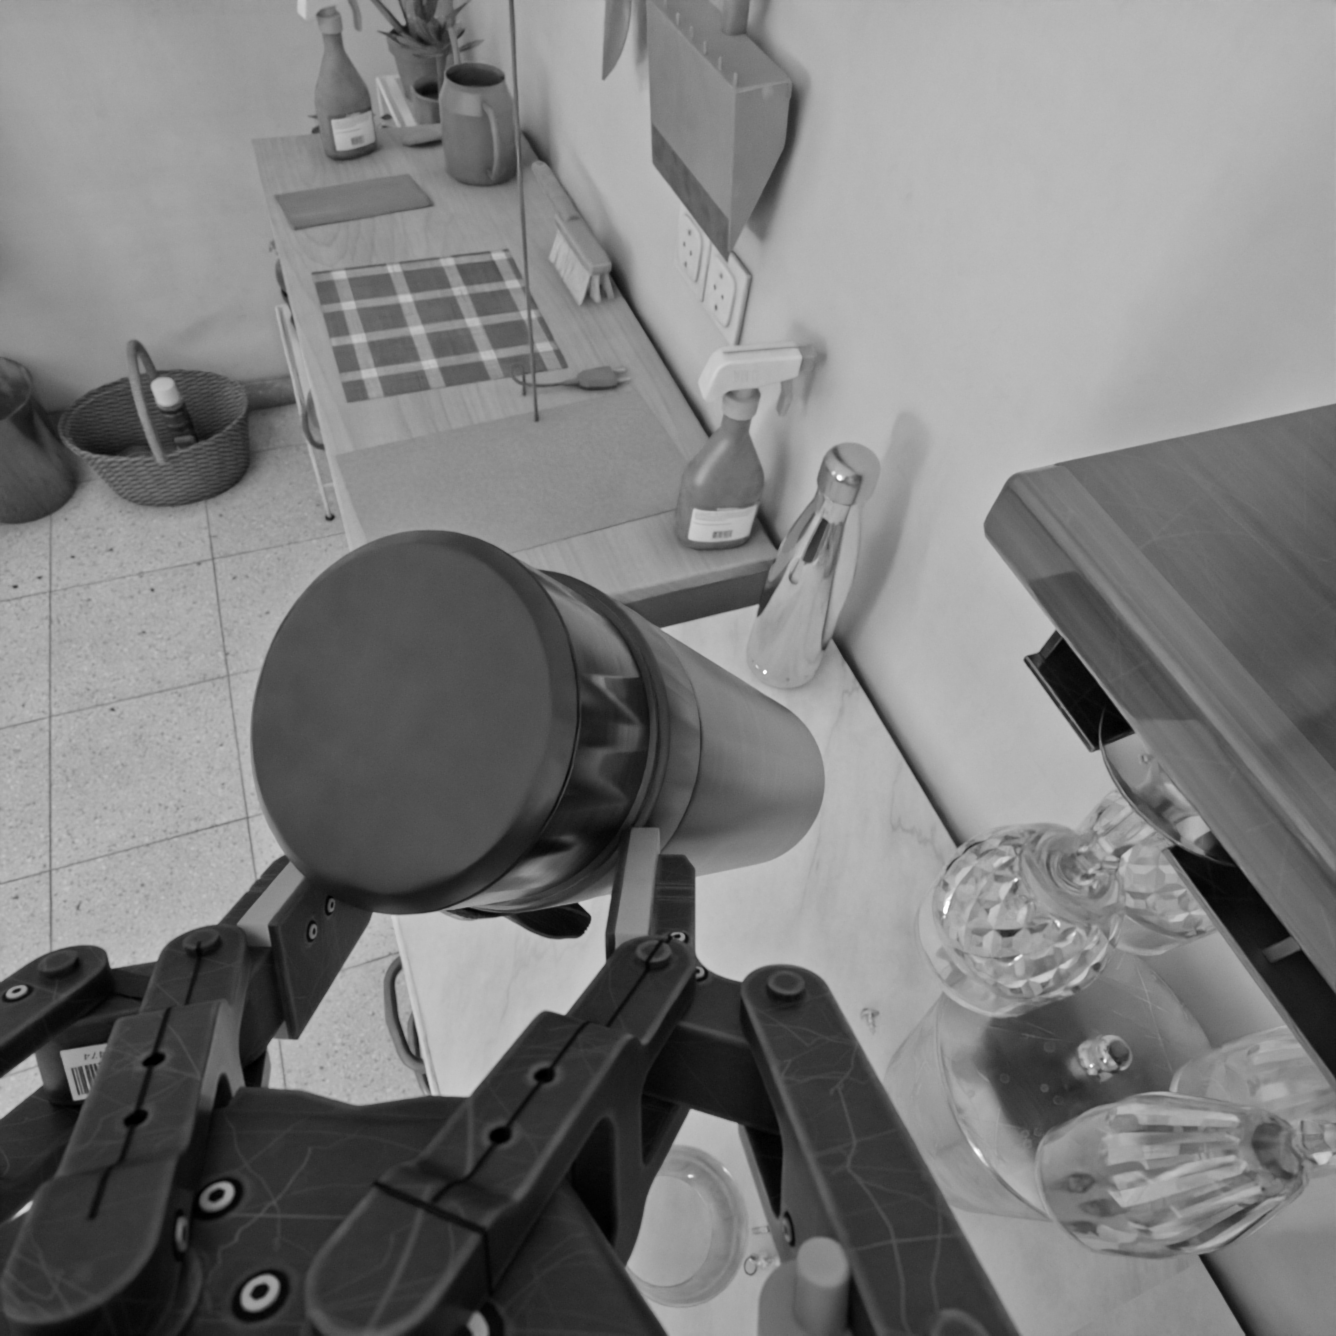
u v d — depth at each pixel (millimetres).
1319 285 384
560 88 1247
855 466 621
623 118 1063
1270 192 394
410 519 905
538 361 1073
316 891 150
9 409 1970
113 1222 77
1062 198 500
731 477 840
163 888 1523
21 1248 75
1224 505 247
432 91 1547
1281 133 383
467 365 1057
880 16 602
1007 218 542
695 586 913
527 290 904
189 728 1707
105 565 1919
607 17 918
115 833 1573
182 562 1942
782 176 768
